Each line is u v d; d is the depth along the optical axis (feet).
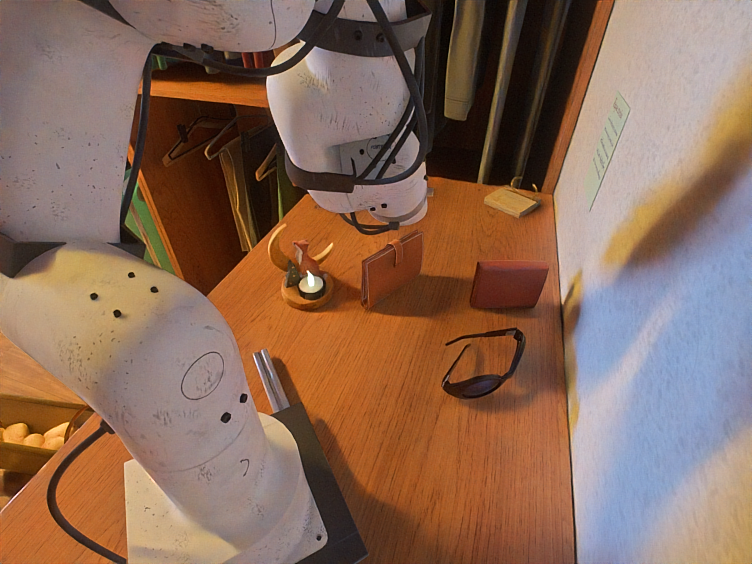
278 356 1.797
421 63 0.934
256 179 4.488
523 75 4.228
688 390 0.828
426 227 2.669
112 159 0.826
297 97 0.953
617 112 1.763
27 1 0.623
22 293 0.655
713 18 1.037
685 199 1.009
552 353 1.826
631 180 1.433
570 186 2.503
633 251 1.283
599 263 1.609
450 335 1.909
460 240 2.551
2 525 1.235
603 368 1.330
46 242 0.704
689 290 0.906
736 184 0.806
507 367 1.762
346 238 2.555
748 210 0.753
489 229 2.658
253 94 3.457
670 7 1.368
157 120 4.359
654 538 0.829
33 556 1.172
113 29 0.666
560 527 1.259
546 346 1.859
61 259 0.686
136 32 0.652
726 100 0.903
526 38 4.013
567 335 1.861
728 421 0.689
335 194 1.244
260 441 0.938
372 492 1.342
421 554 1.200
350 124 0.997
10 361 5.350
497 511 1.297
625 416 1.093
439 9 2.702
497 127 3.217
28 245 0.675
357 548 1.138
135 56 0.767
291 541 1.096
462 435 1.507
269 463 1.017
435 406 1.605
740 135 0.824
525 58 4.125
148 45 0.749
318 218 2.746
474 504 1.314
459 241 2.541
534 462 1.427
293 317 1.992
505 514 1.290
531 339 1.893
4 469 3.942
